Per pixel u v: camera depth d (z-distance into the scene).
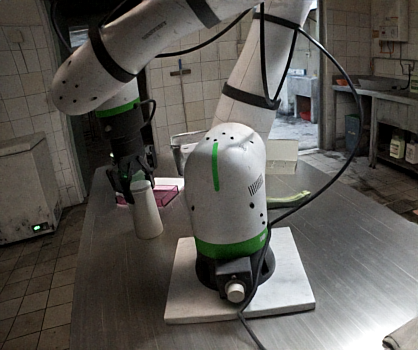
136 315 0.503
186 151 1.052
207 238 0.511
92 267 0.620
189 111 3.097
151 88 2.814
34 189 2.032
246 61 0.580
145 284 0.582
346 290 0.572
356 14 3.526
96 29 0.368
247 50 0.577
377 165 3.590
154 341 0.454
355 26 3.592
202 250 0.534
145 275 0.607
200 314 0.494
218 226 0.496
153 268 0.630
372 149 3.439
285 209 0.864
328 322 0.502
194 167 0.463
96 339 0.440
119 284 0.576
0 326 1.338
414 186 3.047
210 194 0.472
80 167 2.873
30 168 1.961
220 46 2.970
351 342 0.462
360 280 0.596
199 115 3.166
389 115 3.043
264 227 0.552
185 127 3.143
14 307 1.473
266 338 0.473
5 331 1.311
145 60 0.421
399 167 3.532
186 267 0.608
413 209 2.613
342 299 0.551
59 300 1.575
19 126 2.240
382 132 3.764
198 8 0.367
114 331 0.463
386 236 0.733
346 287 0.579
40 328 1.355
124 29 0.369
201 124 3.215
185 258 0.635
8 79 2.061
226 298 0.508
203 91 3.084
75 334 0.442
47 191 2.202
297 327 0.494
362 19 3.594
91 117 5.456
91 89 0.404
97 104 0.444
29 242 2.147
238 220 0.499
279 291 0.548
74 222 2.477
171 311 0.497
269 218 0.821
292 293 0.543
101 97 0.432
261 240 0.550
